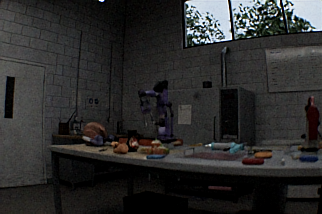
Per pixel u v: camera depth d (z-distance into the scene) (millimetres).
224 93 3372
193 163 1178
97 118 5120
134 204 2093
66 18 4455
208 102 3445
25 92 3757
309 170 847
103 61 5301
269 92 3829
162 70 5137
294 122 3564
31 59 3848
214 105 3389
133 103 5541
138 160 1364
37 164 3878
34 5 3814
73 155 1771
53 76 4255
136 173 5383
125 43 5811
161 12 5244
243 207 2932
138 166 1401
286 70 3665
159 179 4934
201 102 3508
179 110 3709
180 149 1921
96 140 2005
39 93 3996
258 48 3988
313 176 834
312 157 954
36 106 3938
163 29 5184
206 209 2978
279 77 3736
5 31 3376
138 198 2341
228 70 4303
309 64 3421
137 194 2334
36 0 3837
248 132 3603
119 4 5725
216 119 3360
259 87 3956
